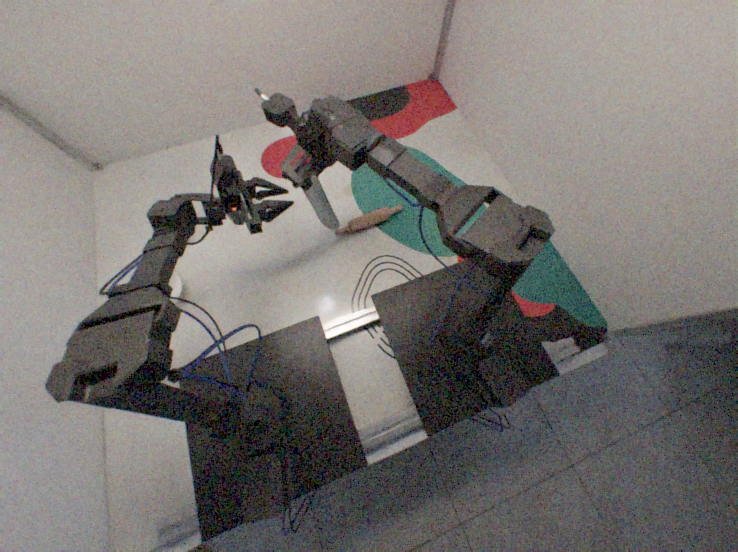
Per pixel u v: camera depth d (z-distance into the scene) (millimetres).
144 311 326
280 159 970
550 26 642
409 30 933
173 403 331
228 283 805
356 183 936
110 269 816
